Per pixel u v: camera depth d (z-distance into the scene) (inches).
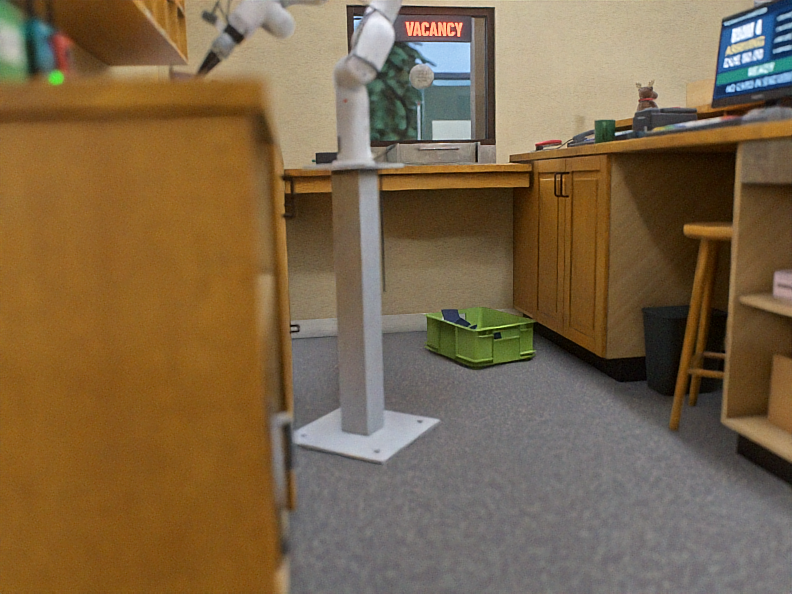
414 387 101.19
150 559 32.41
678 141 76.42
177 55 82.36
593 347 102.00
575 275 107.45
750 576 50.53
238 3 123.24
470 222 137.18
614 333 98.98
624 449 75.83
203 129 29.50
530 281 130.14
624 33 135.64
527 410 89.76
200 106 28.88
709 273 83.68
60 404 30.49
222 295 30.84
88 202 29.24
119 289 30.07
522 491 66.42
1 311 29.40
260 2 67.96
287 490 54.70
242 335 31.29
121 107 28.37
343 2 126.14
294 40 125.92
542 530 58.82
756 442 70.03
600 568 52.64
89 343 30.25
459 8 130.45
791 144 58.91
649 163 95.42
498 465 72.71
